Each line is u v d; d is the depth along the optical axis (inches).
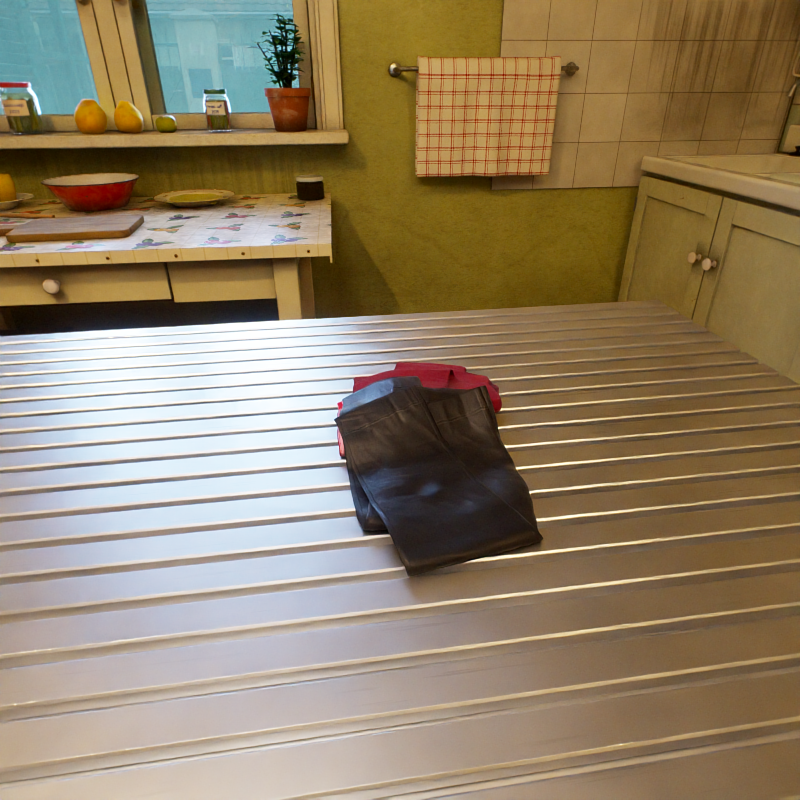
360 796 10.94
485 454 20.14
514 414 23.27
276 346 29.68
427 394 21.40
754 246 57.52
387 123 73.13
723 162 75.95
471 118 70.80
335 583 15.71
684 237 69.07
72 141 65.30
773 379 25.93
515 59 68.28
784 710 12.13
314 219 58.86
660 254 74.45
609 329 31.45
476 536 16.27
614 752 11.52
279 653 13.43
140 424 23.12
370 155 74.74
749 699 12.35
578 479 19.36
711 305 64.73
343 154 74.31
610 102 74.75
